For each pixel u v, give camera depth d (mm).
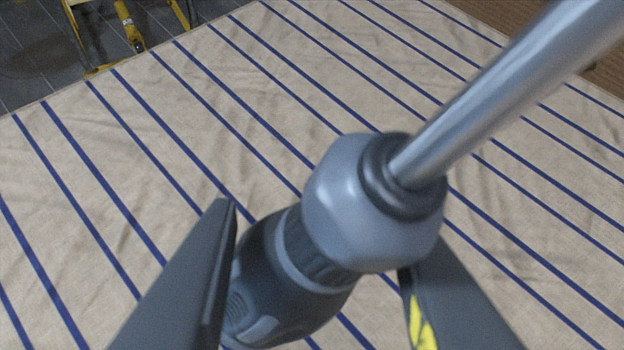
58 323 410
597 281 436
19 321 411
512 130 547
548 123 554
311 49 634
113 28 2147
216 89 587
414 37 650
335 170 88
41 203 485
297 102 574
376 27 664
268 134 542
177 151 527
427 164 76
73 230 466
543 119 558
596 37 52
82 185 498
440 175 79
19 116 558
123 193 492
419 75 604
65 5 1995
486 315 91
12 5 2247
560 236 464
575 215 478
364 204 84
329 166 89
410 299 101
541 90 59
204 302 94
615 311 419
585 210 482
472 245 457
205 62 617
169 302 93
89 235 462
